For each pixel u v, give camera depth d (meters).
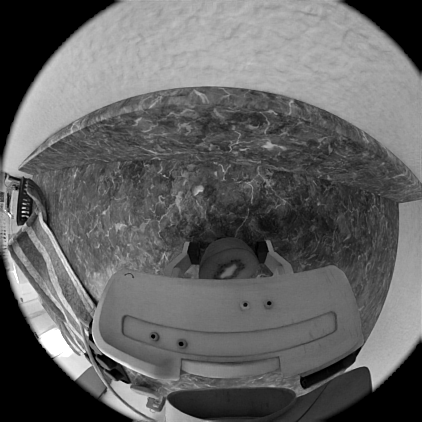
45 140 0.065
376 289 0.149
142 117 0.077
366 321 0.139
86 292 0.130
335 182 0.168
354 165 0.105
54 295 0.091
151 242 0.152
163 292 0.077
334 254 0.156
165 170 0.162
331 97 0.059
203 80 0.066
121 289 0.071
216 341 0.054
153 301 0.070
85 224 0.149
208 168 0.164
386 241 0.161
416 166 0.062
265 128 0.089
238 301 0.075
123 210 0.155
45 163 0.106
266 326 0.060
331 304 0.063
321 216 0.162
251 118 0.081
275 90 0.069
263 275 0.152
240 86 0.070
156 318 0.060
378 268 0.154
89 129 0.073
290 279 0.086
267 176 0.165
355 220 0.163
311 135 0.085
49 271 0.106
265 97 0.067
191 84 0.069
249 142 0.111
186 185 0.161
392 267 0.155
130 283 0.077
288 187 0.164
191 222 0.156
